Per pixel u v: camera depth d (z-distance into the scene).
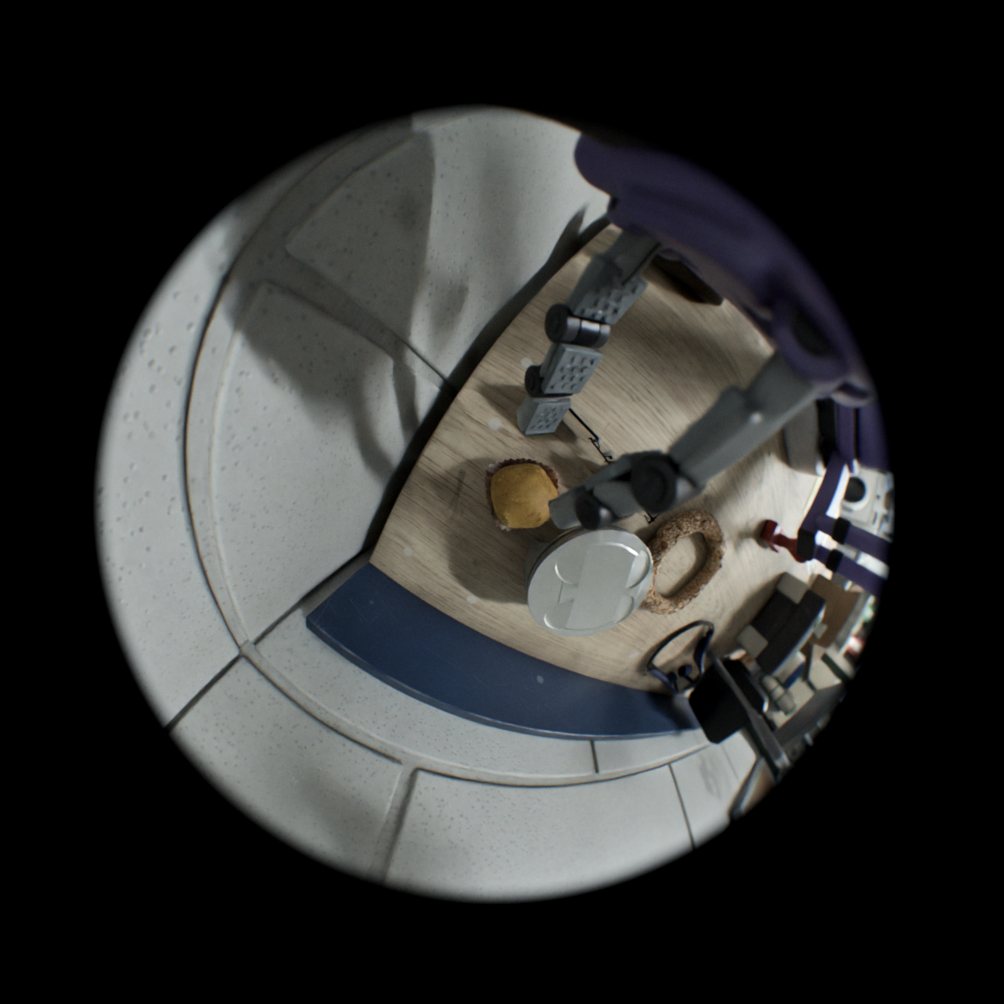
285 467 0.063
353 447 0.104
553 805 0.059
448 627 0.181
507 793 0.067
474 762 0.087
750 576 0.155
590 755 0.118
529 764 0.097
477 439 0.149
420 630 0.159
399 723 0.093
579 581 0.124
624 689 0.211
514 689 0.152
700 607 0.173
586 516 0.061
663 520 0.151
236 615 0.055
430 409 0.165
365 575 0.170
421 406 0.148
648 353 0.116
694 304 0.090
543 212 0.054
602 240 0.085
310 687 0.076
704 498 0.141
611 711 0.164
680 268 0.064
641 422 0.133
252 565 0.061
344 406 0.078
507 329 0.124
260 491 0.054
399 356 0.092
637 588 0.123
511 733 0.123
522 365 0.131
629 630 0.186
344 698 0.086
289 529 0.082
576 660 0.203
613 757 0.114
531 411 0.081
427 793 0.052
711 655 0.185
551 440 0.144
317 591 0.140
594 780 0.087
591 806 0.055
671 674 0.200
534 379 0.069
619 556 0.117
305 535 0.099
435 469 0.157
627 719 0.156
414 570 0.184
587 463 0.146
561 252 0.112
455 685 0.130
